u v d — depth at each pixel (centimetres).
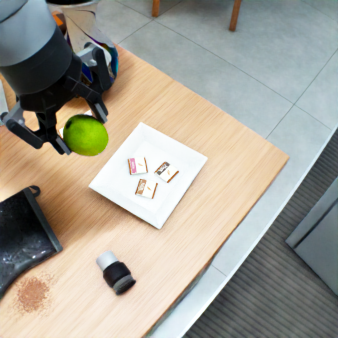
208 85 194.5
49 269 65.5
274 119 186.7
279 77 201.0
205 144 80.0
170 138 78.0
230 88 194.5
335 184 113.2
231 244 154.7
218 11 225.6
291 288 146.5
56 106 44.2
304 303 143.5
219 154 79.0
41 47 35.4
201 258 68.3
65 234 68.9
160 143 78.3
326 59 212.1
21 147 77.2
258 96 193.2
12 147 77.1
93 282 65.0
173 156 77.7
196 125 82.2
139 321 62.3
